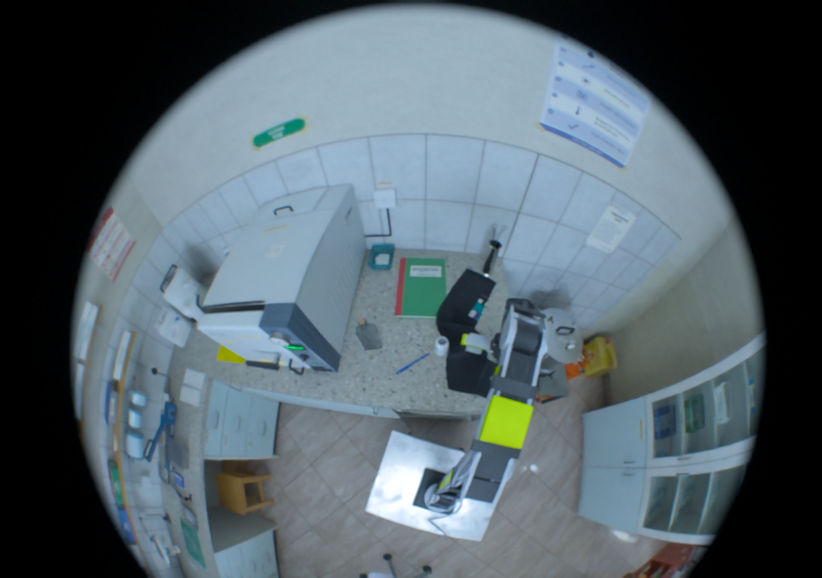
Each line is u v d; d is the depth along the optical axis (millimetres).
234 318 495
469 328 861
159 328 684
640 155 259
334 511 1384
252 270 546
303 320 544
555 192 618
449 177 669
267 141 430
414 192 749
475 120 429
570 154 441
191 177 398
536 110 326
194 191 484
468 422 1634
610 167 403
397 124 469
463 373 830
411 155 588
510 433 305
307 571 1130
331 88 294
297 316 511
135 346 527
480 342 506
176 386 810
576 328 1079
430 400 806
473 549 1259
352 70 237
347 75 254
